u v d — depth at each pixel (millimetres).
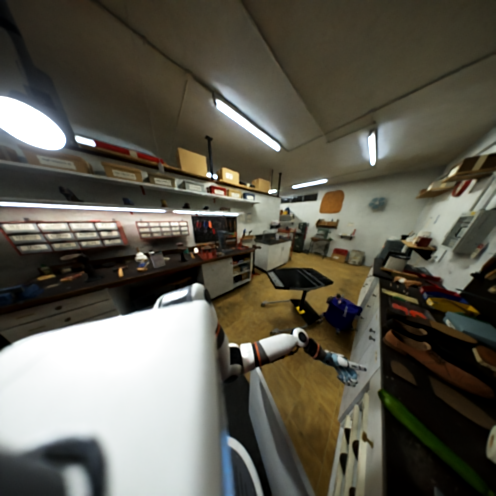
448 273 1175
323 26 715
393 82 993
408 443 326
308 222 4794
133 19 708
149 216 1527
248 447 720
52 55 880
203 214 1986
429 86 1016
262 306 1877
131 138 1818
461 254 1115
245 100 1180
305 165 2576
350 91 1072
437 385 439
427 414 376
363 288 1924
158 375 80
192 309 139
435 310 821
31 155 836
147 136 1761
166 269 1276
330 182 3707
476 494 266
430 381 450
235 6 655
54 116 1053
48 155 876
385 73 934
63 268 1114
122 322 120
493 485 276
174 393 72
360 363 778
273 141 1740
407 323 655
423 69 904
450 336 545
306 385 999
